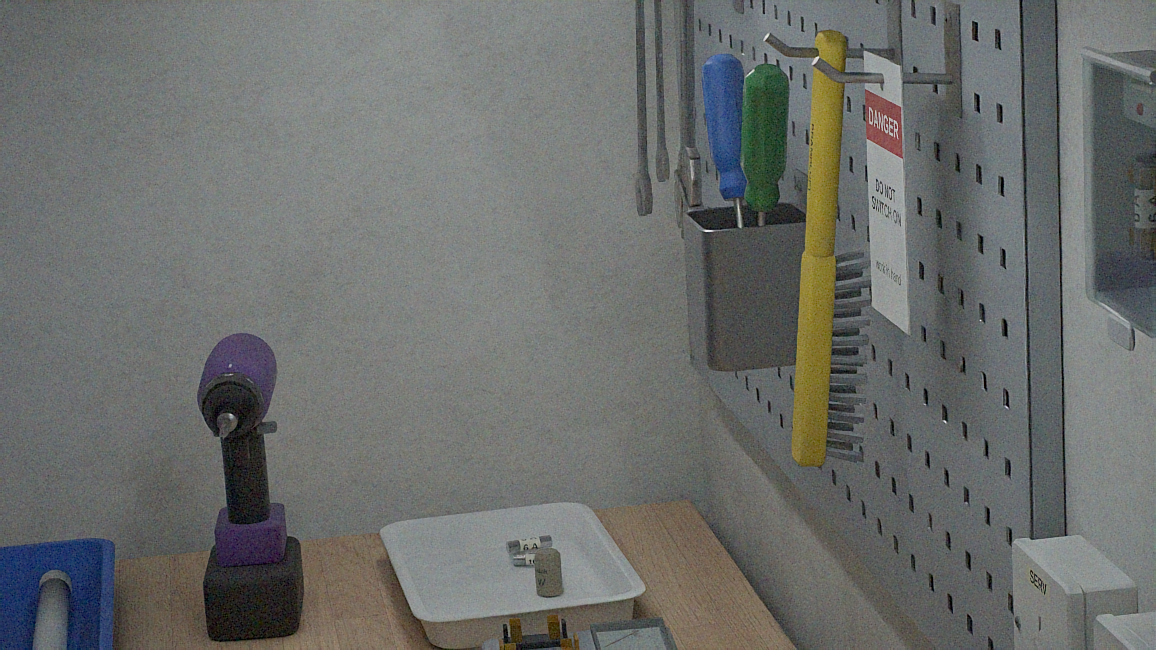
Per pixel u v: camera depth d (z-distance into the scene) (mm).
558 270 2318
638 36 2125
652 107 2299
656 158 2086
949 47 1427
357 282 2291
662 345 2348
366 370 2309
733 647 1970
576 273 2321
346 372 2307
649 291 2335
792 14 1786
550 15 2267
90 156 2230
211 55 2228
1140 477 1264
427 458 2336
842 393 1569
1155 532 1251
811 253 1550
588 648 1923
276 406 2304
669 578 2132
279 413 2305
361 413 2317
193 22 2220
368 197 2276
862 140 1635
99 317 2262
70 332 2260
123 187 2241
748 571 2220
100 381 2274
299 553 2113
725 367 1763
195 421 2295
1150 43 1198
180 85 2230
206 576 2051
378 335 2304
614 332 2338
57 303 2253
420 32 2253
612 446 2361
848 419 1571
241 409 1973
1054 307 1352
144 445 2292
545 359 2333
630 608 2022
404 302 2302
